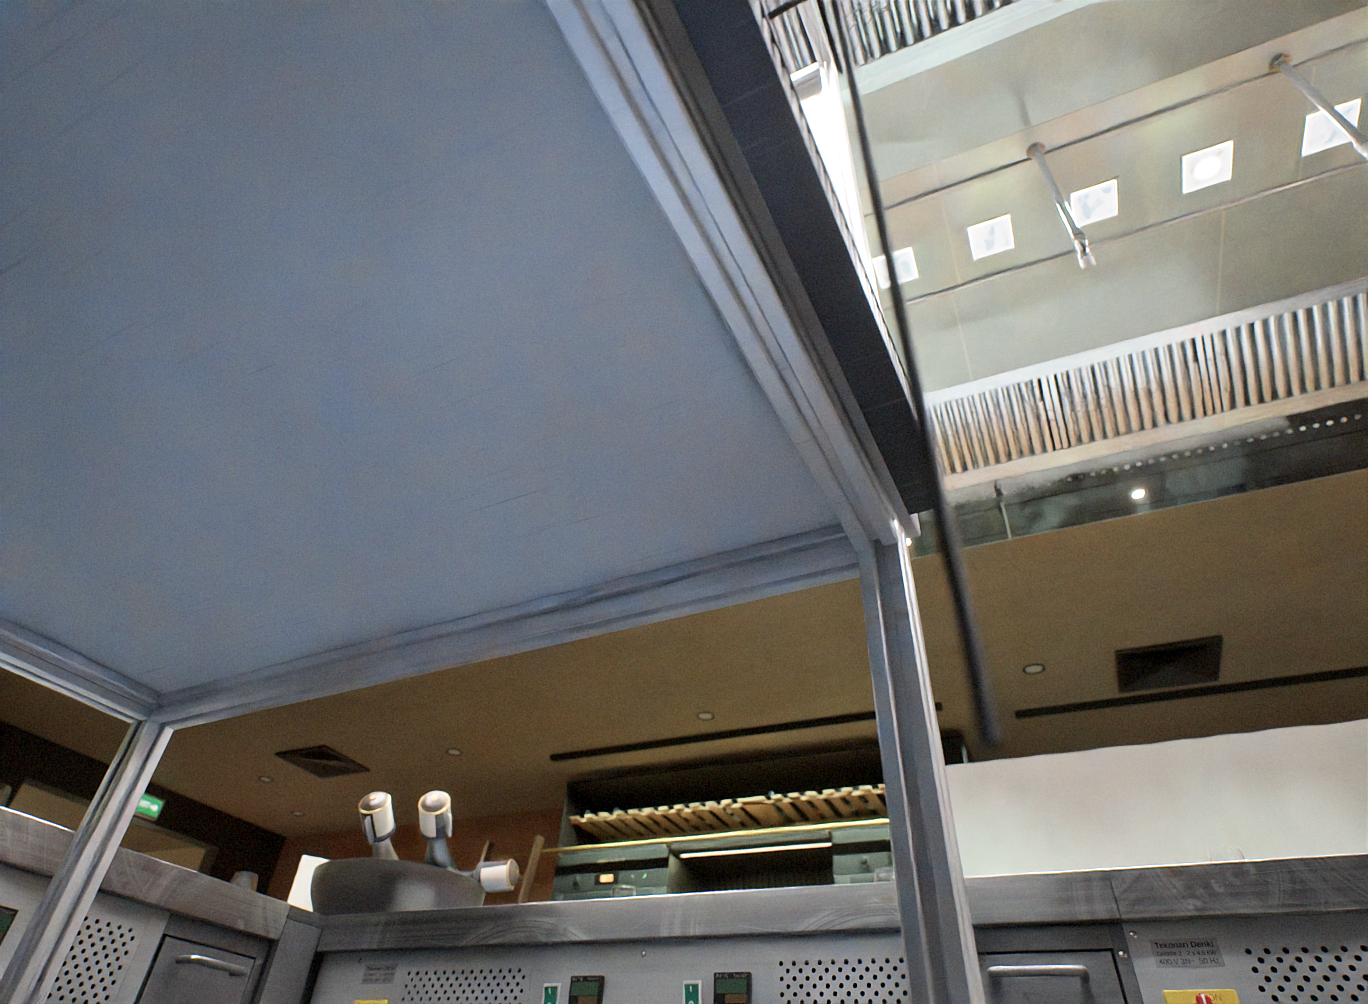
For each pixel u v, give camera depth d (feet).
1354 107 5.718
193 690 3.025
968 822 8.701
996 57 5.463
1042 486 8.211
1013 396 7.844
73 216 1.497
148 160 1.403
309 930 4.072
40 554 2.398
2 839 2.989
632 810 16.977
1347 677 12.777
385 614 2.567
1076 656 12.920
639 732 16.097
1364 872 2.601
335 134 1.350
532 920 3.691
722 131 1.312
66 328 1.710
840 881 14.230
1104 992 2.732
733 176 1.358
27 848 3.054
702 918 3.380
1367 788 7.478
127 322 1.689
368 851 21.446
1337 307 7.010
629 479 1.996
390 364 1.742
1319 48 5.445
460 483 2.042
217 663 2.896
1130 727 14.784
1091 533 10.484
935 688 14.009
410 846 20.975
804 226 1.381
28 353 1.771
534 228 1.468
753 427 1.834
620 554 2.246
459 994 3.683
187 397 1.853
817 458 1.742
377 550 2.292
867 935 3.137
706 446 1.890
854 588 11.752
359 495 2.101
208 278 1.591
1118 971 2.888
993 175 6.209
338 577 2.412
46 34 1.249
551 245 1.494
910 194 6.406
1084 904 2.859
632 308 1.595
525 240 1.488
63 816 22.524
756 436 1.856
